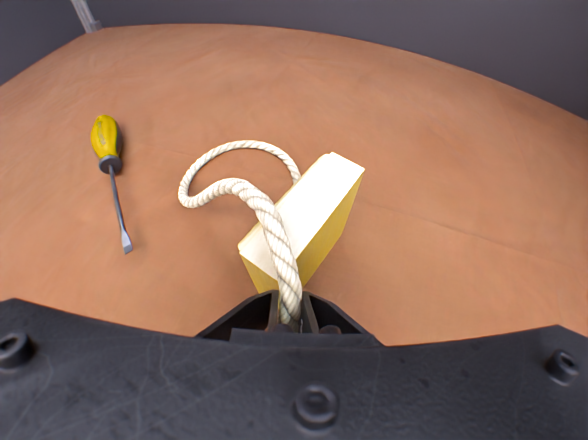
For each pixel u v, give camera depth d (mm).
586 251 206
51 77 403
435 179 252
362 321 174
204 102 316
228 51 414
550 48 324
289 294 86
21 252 185
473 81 402
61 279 176
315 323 66
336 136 281
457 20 363
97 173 244
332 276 192
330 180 137
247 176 244
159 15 521
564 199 248
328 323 86
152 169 248
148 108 312
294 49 419
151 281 183
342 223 181
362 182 245
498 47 369
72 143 274
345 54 415
